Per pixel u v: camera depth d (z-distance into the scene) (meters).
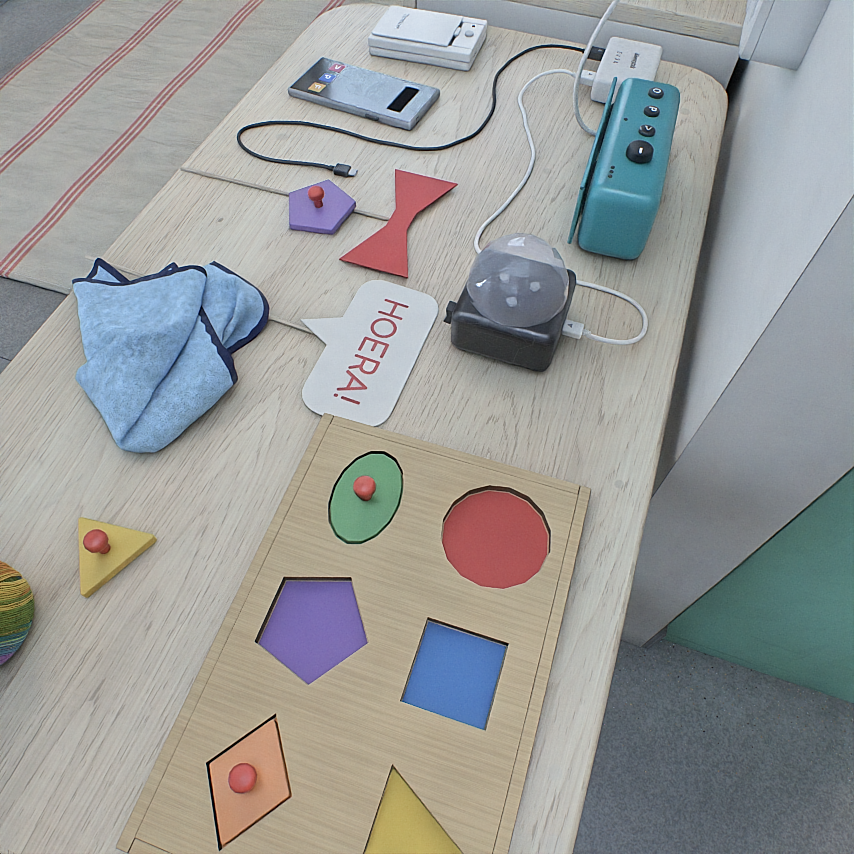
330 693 0.371
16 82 1.502
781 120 0.471
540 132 0.662
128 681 0.384
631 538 0.433
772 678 0.823
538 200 0.607
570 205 0.604
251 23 1.643
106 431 0.474
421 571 0.409
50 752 0.363
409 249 0.573
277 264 0.563
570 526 0.425
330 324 0.520
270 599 0.399
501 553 0.423
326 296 0.543
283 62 0.730
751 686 0.818
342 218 0.582
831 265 0.307
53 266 1.183
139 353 0.462
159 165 1.341
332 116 0.675
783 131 0.453
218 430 0.475
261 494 0.449
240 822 0.337
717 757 0.775
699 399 0.467
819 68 0.400
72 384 0.496
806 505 0.470
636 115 0.559
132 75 1.520
